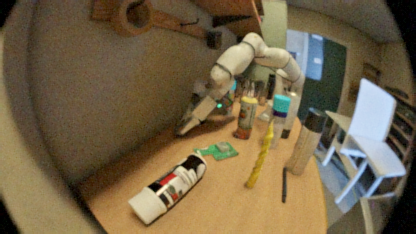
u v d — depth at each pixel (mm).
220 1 470
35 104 124
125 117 379
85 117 257
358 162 1114
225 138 524
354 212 232
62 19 125
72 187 216
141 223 194
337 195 792
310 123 273
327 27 1425
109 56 281
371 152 433
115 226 169
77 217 111
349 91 1552
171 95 563
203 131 570
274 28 1192
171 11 418
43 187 58
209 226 205
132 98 389
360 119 704
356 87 1388
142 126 452
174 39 486
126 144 398
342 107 1746
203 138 519
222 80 424
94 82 263
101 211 189
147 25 276
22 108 62
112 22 220
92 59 240
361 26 742
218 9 574
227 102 704
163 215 222
